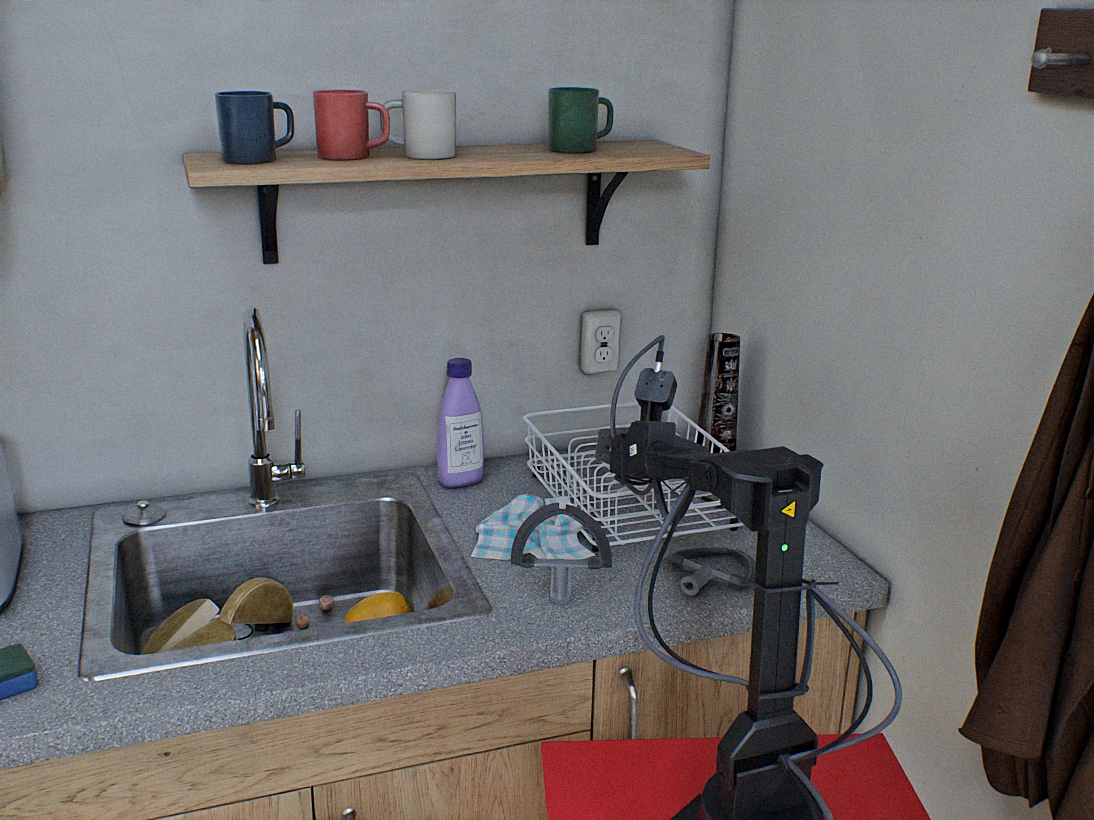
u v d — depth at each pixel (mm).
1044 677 1158
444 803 1534
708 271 2047
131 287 1721
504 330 1953
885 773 1296
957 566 1474
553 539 1693
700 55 1897
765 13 1791
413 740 1480
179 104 1653
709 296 2066
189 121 1666
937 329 1464
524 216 1893
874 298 1589
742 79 1882
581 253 1951
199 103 1662
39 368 1717
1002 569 1219
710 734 1655
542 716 1538
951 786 1534
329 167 1560
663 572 1633
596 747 1333
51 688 1338
